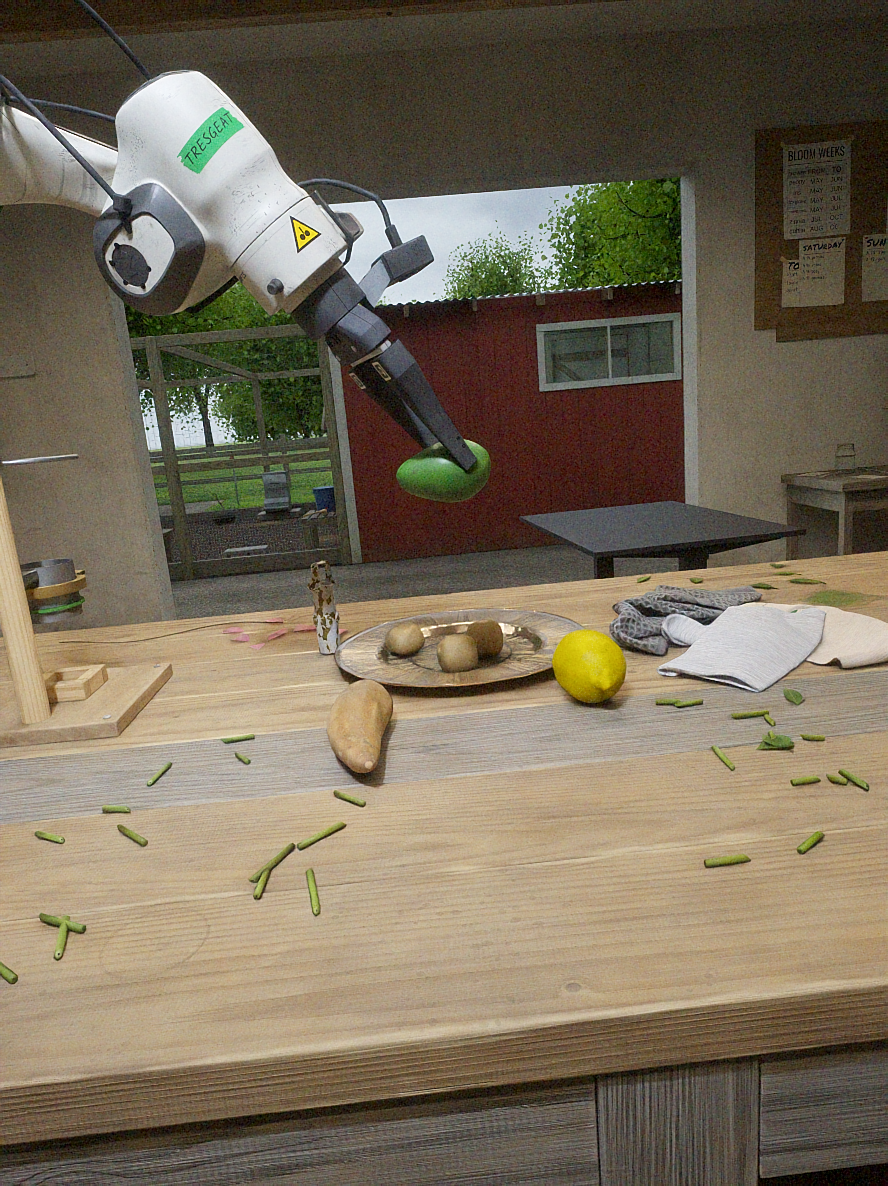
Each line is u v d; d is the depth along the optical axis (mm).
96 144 690
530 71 3160
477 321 6462
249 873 544
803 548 3673
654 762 656
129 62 3019
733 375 3476
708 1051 398
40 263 3214
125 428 3378
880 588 1143
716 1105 411
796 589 1180
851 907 453
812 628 928
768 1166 424
